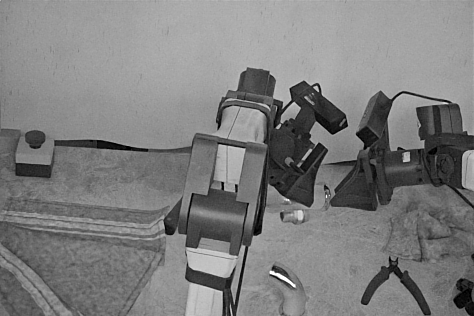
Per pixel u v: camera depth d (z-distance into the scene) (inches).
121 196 75.26
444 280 70.96
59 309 62.69
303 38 77.13
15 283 64.31
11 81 77.20
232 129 47.95
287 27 76.78
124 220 72.40
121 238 70.52
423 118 57.92
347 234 74.39
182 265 68.95
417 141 83.00
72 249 68.12
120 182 76.86
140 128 80.47
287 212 73.91
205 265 46.27
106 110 80.19
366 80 79.46
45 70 77.44
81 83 78.66
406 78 80.03
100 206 73.56
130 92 78.69
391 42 78.00
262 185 50.81
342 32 76.10
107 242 68.82
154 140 81.19
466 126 81.63
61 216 71.96
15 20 74.59
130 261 68.10
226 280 46.02
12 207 72.24
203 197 45.49
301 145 58.42
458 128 57.21
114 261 68.01
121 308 64.21
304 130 58.83
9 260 66.30
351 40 76.76
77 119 80.43
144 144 81.34
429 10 76.55
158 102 79.24
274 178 59.21
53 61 77.13
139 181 77.28
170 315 64.40
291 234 73.56
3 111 78.44
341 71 78.04
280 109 55.45
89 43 76.78
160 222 71.10
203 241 46.66
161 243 70.08
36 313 62.59
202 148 45.55
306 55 77.80
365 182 59.62
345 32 76.16
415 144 83.21
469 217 75.24
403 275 70.09
